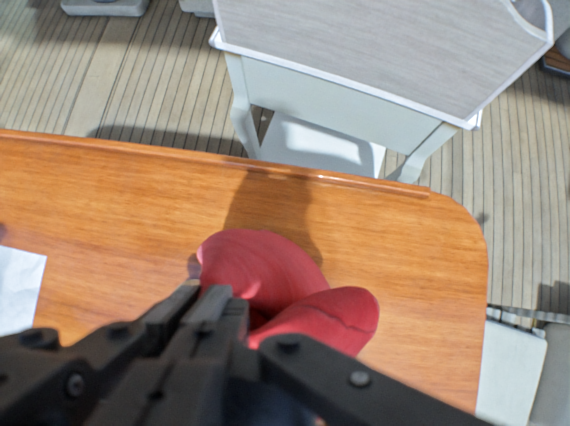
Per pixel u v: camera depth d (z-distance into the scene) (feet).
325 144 4.011
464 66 1.415
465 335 1.624
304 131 4.047
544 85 4.760
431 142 2.149
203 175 1.808
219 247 0.517
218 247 0.514
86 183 1.795
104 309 1.642
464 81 1.505
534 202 4.307
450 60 1.417
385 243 1.731
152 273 1.687
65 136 1.784
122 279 1.679
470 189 4.339
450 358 1.598
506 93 4.700
